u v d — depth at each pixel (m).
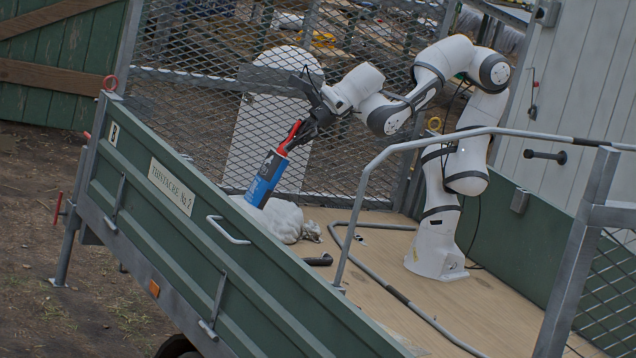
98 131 4.001
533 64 6.200
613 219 2.393
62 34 6.446
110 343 4.391
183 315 3.423
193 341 3.364
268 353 3.065
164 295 3.528
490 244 4.321
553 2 6.036
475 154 4.011
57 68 6.472
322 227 4.331
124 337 4.461
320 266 3.952
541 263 4.105
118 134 3.906
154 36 8.894
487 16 10.238
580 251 2.381
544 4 6.072
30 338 4.271
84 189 4.063
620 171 5.667
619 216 2.398
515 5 9.625
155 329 4.591
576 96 5.935
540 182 6.096
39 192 5.683
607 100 5.767
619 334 3.801
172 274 3.496
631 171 5.612
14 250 4.964
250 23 8.956
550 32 6.116
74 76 6.507
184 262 3.471
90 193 4.020
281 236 4.038
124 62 4.029
